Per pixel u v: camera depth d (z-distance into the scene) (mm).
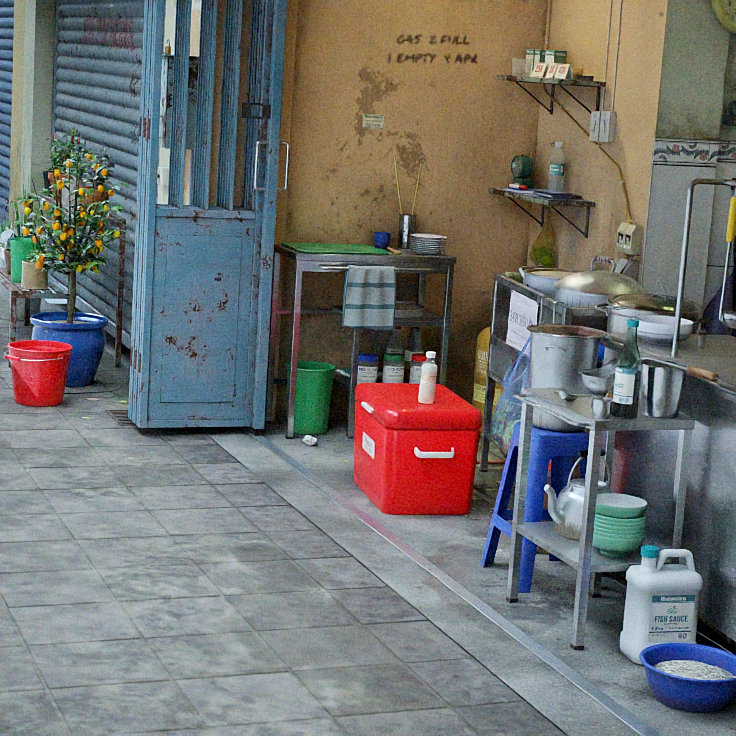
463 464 5719
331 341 7061
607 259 5645
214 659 4238
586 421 4401
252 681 4107
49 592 4671
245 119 6712
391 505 5693
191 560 5059
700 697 4052
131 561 5005
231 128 6535
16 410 6923
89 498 5666
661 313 5175
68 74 9923
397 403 5742
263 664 4225
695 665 4187
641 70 6408
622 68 6541
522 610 4778
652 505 4762
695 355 4749
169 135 6715
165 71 6688
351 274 6632
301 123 6836
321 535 5403
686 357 4705
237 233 6585
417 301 7133
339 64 6846
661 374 4423
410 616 4667
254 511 5637
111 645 4290
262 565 5046
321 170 6904
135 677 4082
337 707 3976
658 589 4354
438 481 5711
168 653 4259
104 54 9009
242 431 6811
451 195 7129
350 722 3887
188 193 6965
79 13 9628
